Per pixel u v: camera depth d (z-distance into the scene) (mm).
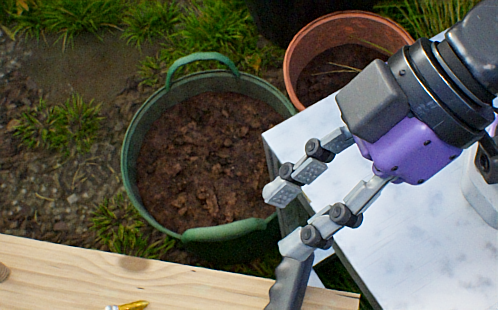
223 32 1816
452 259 782
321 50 1587
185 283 699
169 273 707
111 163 1699
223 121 1441
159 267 711
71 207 1656
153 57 1825
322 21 1517
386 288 775
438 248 790
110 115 1768
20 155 1744
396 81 365
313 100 1531
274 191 453
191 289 695
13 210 1671
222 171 1383
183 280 701
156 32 1878
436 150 371
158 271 710
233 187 1365
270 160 933
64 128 1760
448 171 833
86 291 711
